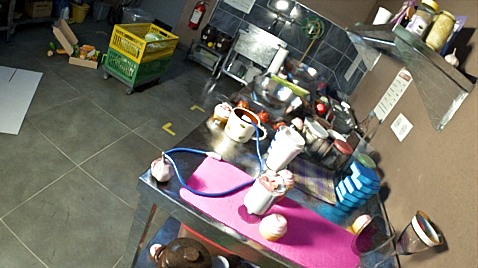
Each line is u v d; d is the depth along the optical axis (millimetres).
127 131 1936
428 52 660
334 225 703
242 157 791
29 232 946
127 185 1524
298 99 1239
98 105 2005
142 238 659
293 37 3641
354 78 2258
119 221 1291
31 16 2342
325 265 555
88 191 1334
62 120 1653
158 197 540
